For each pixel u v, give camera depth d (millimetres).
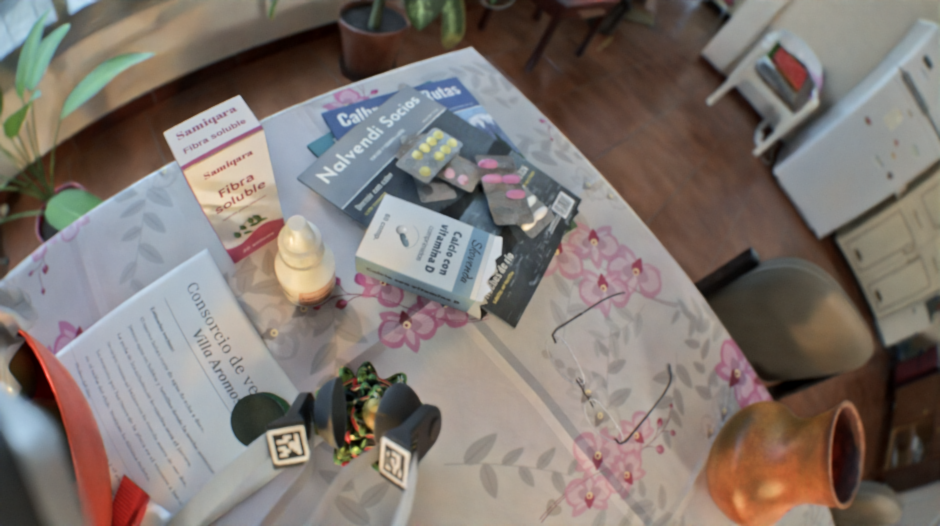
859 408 1664
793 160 2058
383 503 289
